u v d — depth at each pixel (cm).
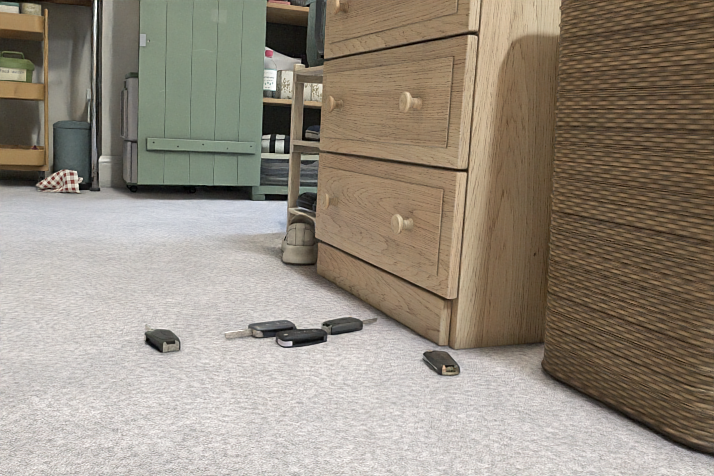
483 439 74.3
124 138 309.0
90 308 115.9
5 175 327.0
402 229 110.9
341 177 139.1
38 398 78.0
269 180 305.4
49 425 71.4
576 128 87.7
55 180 282.9
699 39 70.7
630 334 81.2
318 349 101.6
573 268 89.5
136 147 295.2
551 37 102.6
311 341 104.6
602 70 83.4
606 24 82.5
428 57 107.6
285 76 301.0
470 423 78.3
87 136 296.6
